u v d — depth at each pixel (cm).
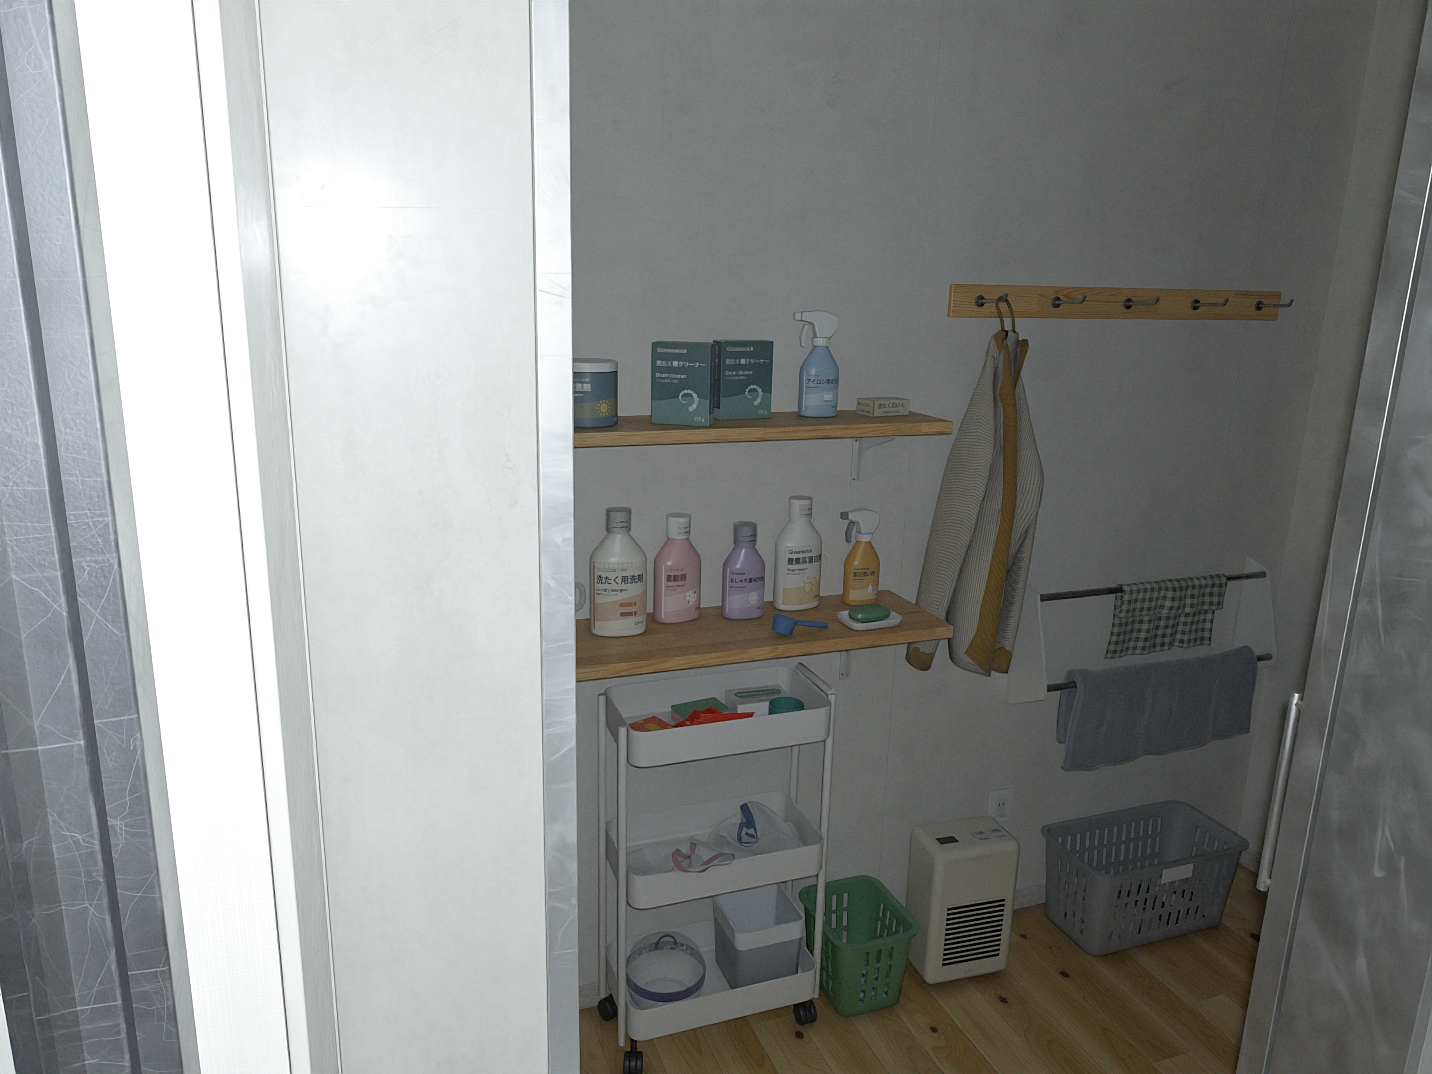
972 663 224.8
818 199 202.3
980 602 220.8
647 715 213.9
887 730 239.7
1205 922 260.1
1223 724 257.4
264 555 29.0
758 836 223.4
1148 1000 234.8
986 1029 224.5
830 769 210.6
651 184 190.1
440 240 50.5
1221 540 262.8
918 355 218.6
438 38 48.4
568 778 59.9
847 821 242.0
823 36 194.8
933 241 213.4
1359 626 100.8
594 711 211.9
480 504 54.4
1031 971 243.7
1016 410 209.5
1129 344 237.6
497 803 58.9
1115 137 222.9
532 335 53.2
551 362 53.7
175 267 26.5
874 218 207.5
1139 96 222.5
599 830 213.1
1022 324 226.0
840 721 234.4
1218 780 284.3
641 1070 206.9
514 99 50.2
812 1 192.5
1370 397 98.2
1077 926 252.6
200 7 25.4
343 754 55.0
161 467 27.6
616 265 191.4
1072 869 251.4
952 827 238.0
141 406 27.0
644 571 194.8
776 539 217.2
